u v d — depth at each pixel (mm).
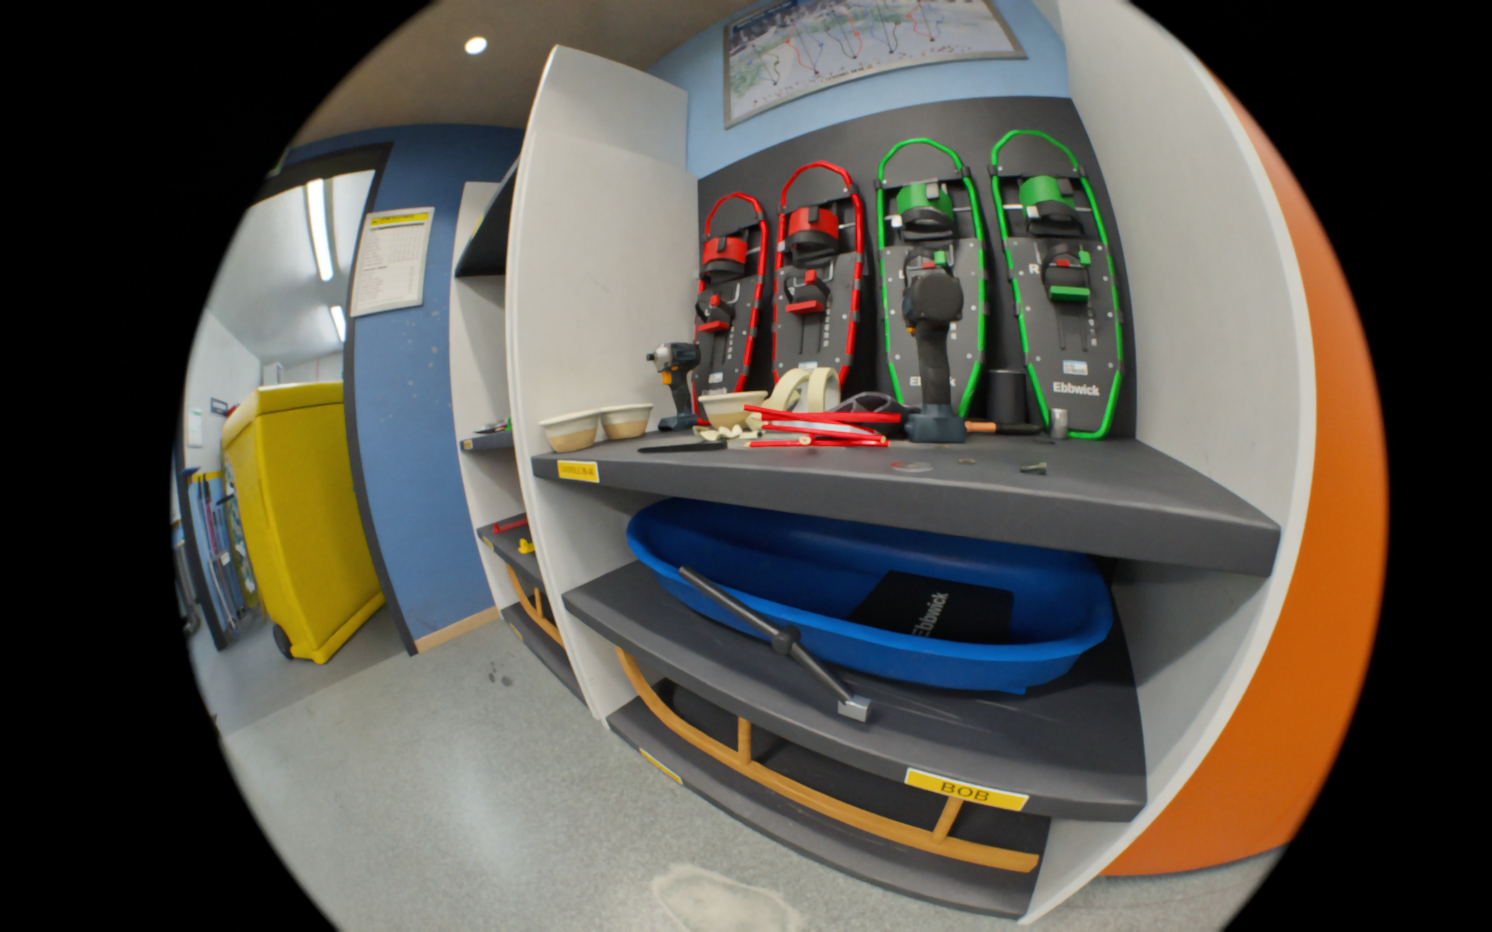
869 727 406
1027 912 288
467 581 1289
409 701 798
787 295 733
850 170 663
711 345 894
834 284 711
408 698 810
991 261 583
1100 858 209
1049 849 382
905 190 547
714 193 871
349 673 797
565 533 770
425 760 603
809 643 472
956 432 424
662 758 750
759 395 693
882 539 784
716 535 888
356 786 379
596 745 820
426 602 1119
